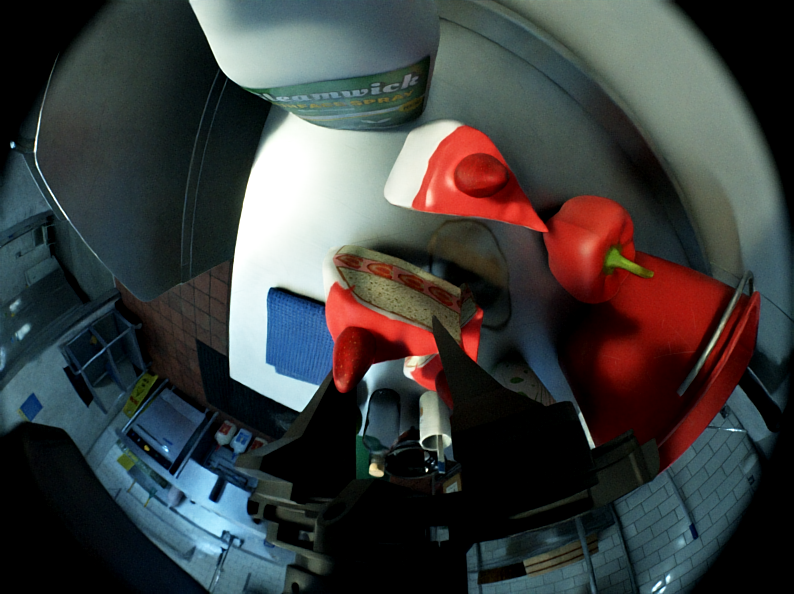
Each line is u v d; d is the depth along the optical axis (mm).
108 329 1304
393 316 123
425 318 130
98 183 80
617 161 137
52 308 927
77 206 66
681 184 96
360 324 124
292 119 156
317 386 288
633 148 114
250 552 1299
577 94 112
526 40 89
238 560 1177
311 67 60
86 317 984
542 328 225
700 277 75
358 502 54
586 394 167
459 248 197
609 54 56
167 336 1535
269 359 259
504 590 783
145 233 162
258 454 76
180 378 1784
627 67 54
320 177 179
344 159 172
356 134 162
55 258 1294
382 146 165
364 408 299
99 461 910
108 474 907
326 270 138
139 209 142
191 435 1578
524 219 124
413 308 132
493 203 120
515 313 220
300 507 76
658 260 124
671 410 76
